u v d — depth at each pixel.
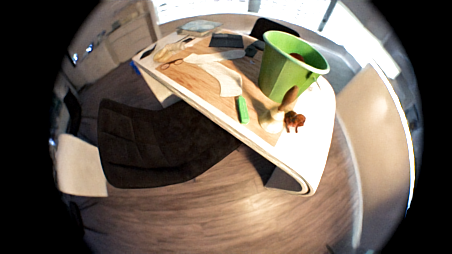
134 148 0.334
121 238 0.478
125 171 0.225
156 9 0.932
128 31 0.954
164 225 0.724
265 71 0.316
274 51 0.234
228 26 1.791
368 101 0.755
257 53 0.505
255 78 0.425
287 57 0.211
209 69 0.412
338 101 1.266
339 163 1.121
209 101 0.364
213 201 0.887
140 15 0.865
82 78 0.887
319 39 2.184
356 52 2.105
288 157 0.321
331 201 0.928
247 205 0.899
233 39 0.543
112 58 1.202
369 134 0.814
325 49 2.605
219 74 0.404
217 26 0.558
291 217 0.865
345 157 1.162
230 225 0.814
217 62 0.431
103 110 0.231
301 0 1.176
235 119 0.348
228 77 0.399
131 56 1.530
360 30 1.295
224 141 0.619
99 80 1.315
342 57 2.819
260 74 0.357
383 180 0.516
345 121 1.211
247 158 1.060
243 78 0.418
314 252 0.653
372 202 0.607
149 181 0.295
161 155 0.480
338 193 0.966
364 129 0.892
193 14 1.396
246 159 1.056
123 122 0.331
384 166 0.542
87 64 0.713
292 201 0.931
